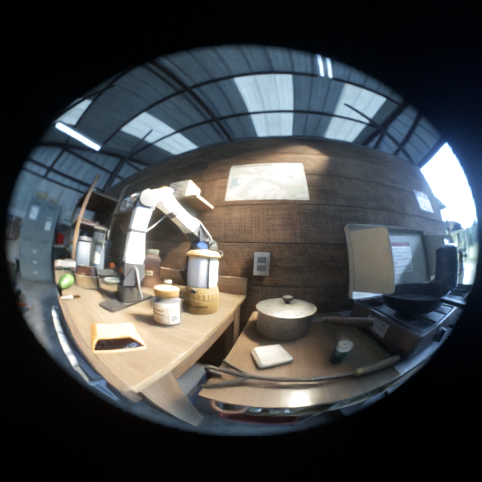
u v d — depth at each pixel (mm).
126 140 1749
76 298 151
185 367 142
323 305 475
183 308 337
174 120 1610
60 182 828
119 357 64
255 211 635
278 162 657
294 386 77
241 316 554
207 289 332
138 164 3115
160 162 968
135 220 315
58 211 889
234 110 1543
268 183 644
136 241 319
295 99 1005
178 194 586
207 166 779
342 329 248
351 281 361
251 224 628
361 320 157
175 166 877
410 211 386
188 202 591
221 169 741
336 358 118
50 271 673
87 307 148
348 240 418
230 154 758
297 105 1191
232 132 2500
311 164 607
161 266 715
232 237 638
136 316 216
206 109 1332
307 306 305
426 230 316
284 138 687
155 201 349
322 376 78
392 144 854
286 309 291
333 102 767
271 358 163
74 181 1234
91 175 1673
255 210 636
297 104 1157
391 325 110
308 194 582
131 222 315
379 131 918
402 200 413
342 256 496
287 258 559
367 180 503
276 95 985
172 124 1743
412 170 357
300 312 271
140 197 306
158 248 744
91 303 176
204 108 1291
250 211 641
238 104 1333
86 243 356
